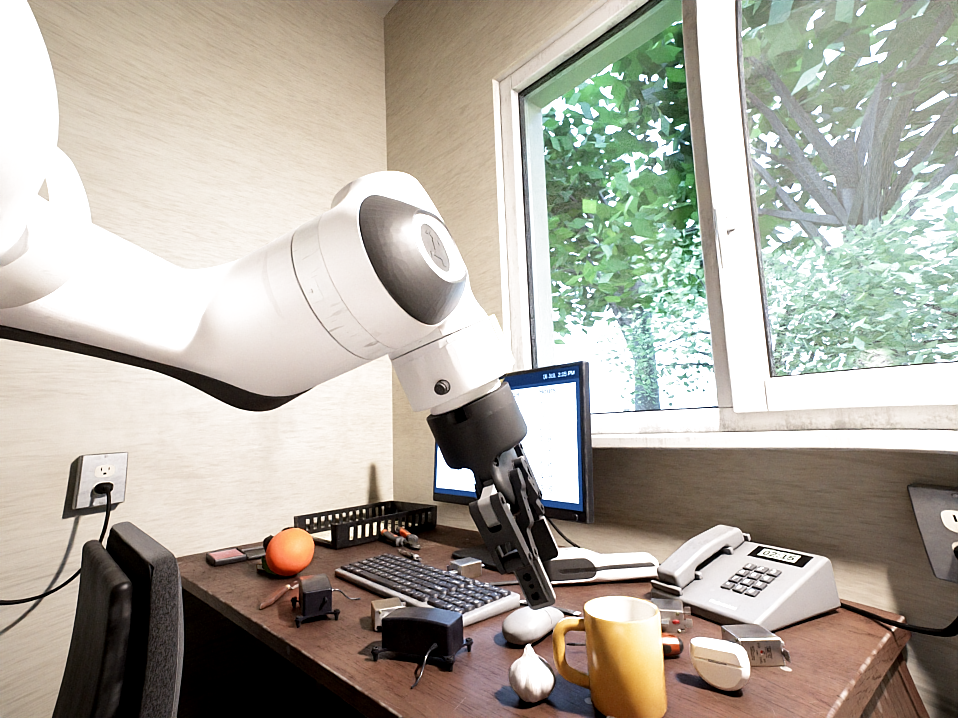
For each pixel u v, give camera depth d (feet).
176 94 4.969
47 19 4.531
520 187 5.005
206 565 4.078
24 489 3.968
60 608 4.041
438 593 2.876
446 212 5.597
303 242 0.955
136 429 4.395
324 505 5.437
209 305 0.980
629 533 3.756
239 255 5.155
